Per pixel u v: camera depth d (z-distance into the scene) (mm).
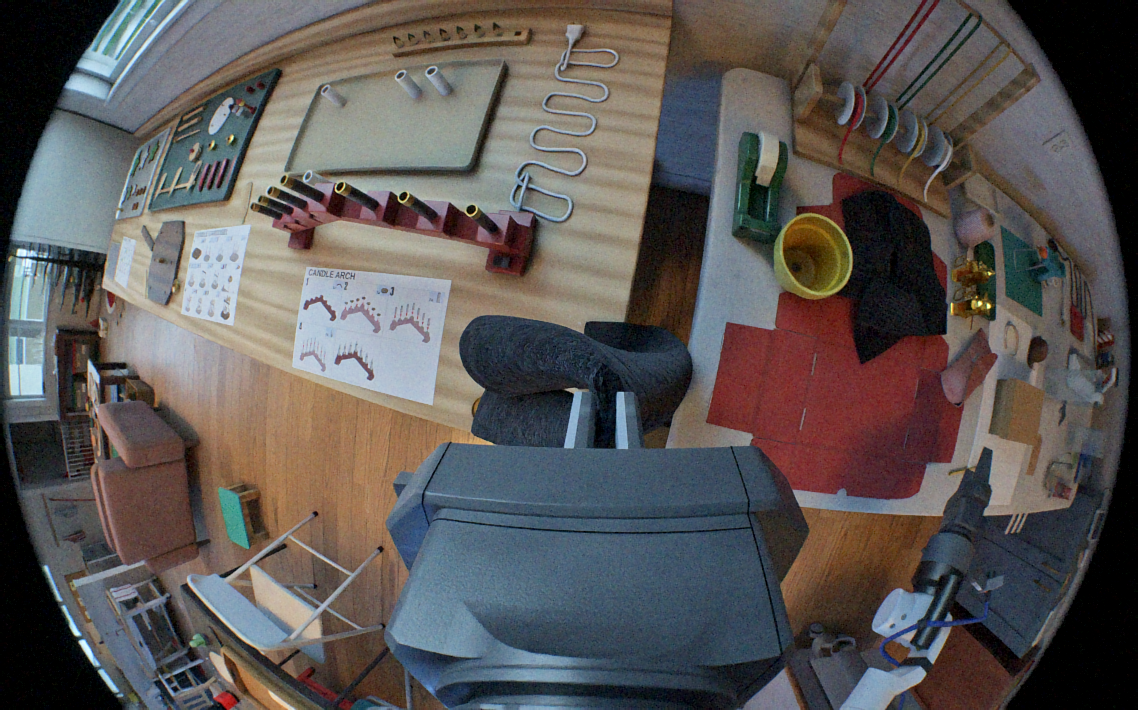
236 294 597
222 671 764
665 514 88
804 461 495
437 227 415
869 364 478
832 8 279
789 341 501
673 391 285
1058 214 314
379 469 1416
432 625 62
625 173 482
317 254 559
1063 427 347
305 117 558
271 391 1522
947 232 445
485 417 258
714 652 54
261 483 1546
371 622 1442
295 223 456
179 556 1338
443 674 59
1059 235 364
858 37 361
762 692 1014
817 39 350
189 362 1673
